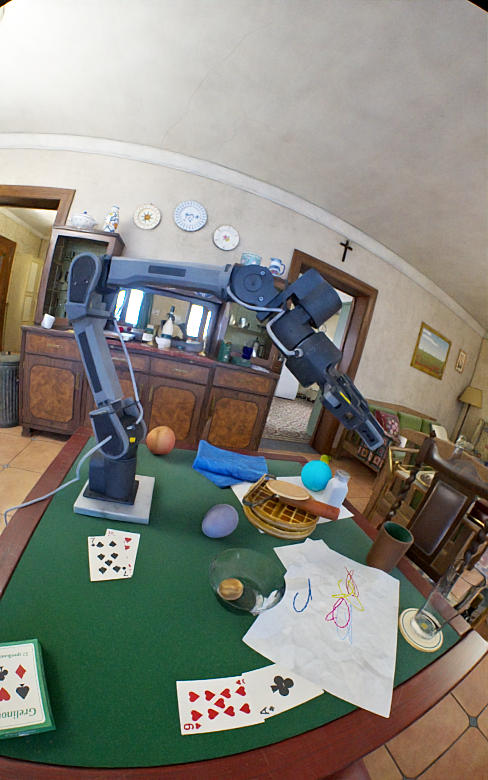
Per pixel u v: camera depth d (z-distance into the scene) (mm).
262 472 701
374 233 2263
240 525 495
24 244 3770
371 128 982
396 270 2682
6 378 1621
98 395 398
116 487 430
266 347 2440
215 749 129
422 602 346
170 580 328
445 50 327
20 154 1299
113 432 390
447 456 1242
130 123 1271
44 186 1495
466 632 272
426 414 3603
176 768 105
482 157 780
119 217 1821
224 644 250
